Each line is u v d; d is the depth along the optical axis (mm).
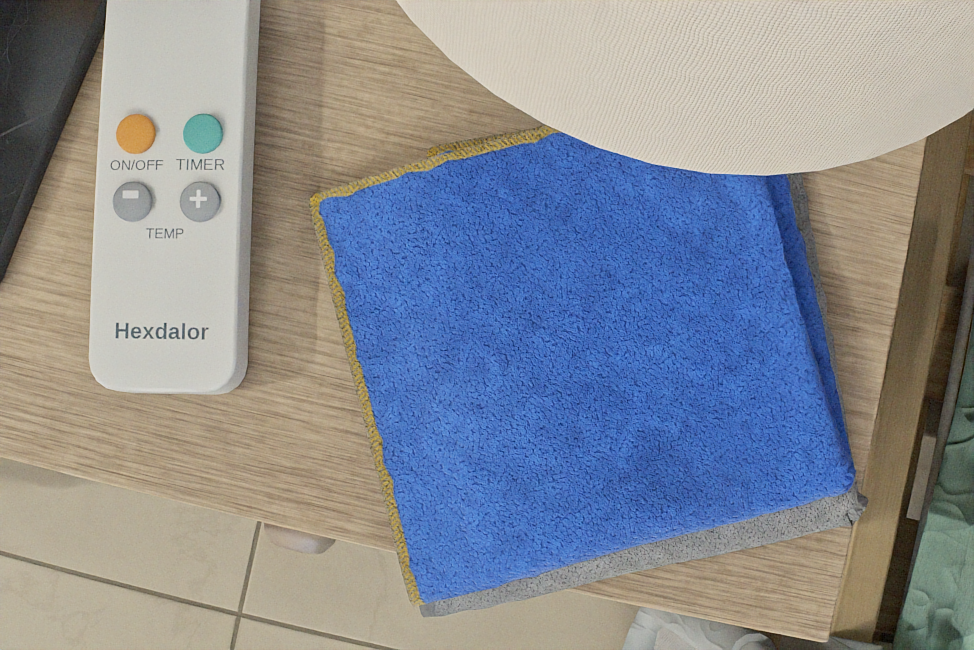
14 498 1005
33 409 437
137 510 1007
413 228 429
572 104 301
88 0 438
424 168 431
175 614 1001
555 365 424
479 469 421
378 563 1008
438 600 430
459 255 426
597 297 426
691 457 421
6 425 436
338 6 450
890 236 448
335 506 437
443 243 427
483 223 427
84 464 436
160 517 1007
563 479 421
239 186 421
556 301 425
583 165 429
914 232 683
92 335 416
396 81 448
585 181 429
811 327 429
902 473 673
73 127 444
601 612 1010
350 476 438
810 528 431
